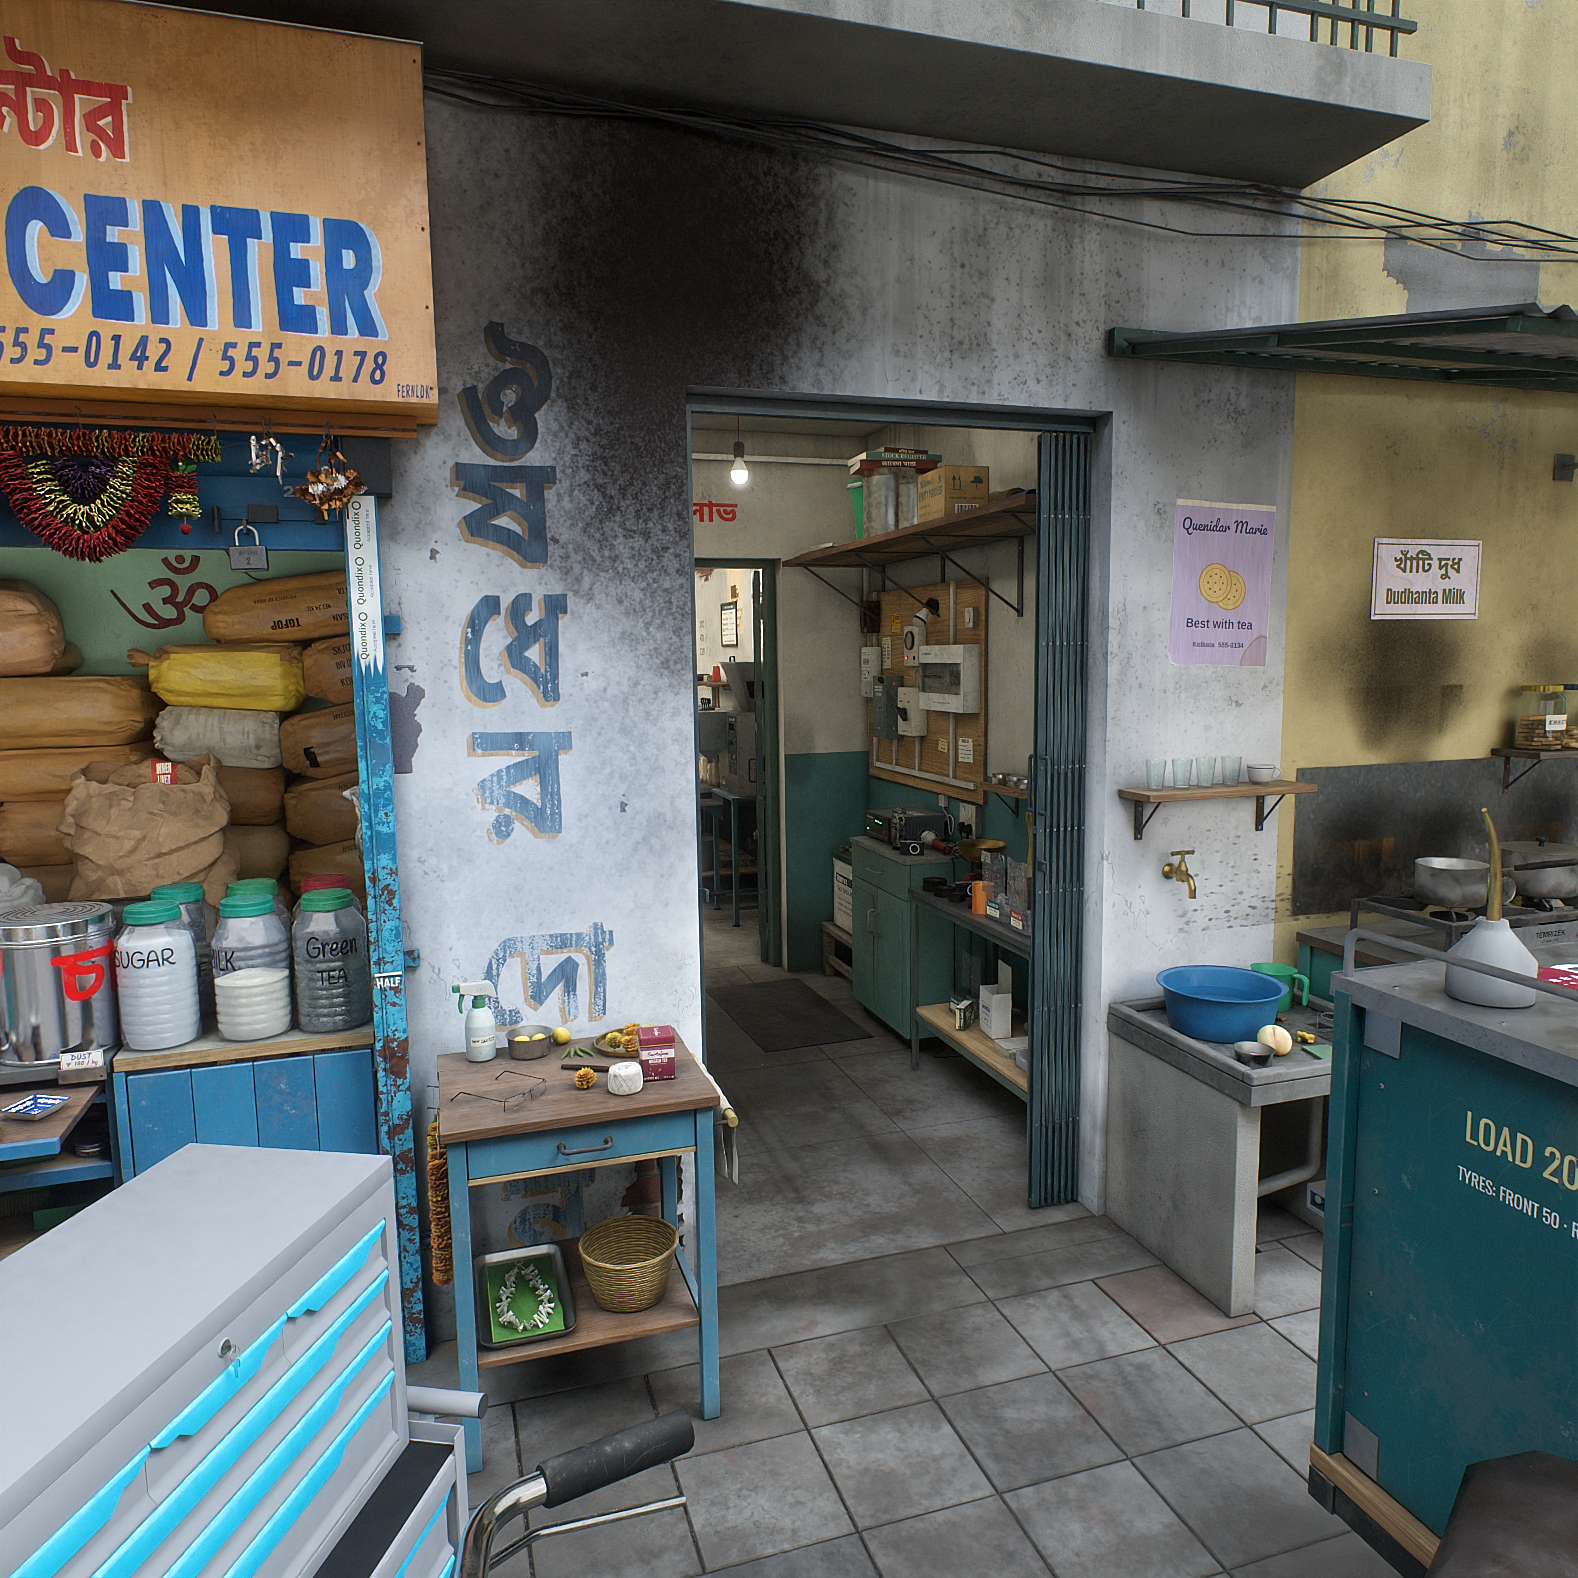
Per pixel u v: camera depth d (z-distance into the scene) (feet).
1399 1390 3.726
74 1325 3.167
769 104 8.493
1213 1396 8.176
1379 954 10.025
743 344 8.793
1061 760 10.433
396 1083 8.407
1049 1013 10.720
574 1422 7.993
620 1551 6.837
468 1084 7.963
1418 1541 3.610
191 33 6.805
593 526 8.594
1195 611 10.364
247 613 14.426
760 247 8.749
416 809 8.433
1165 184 9.780
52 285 6.727
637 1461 2.739
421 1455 4.294
